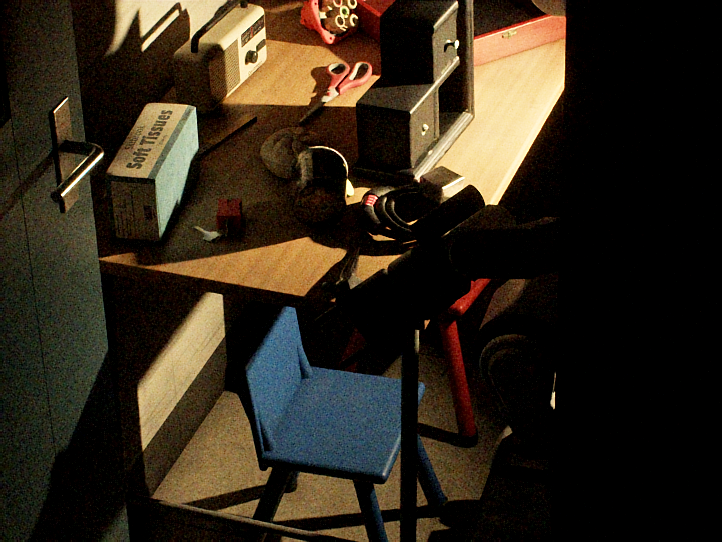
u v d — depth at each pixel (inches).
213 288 117.38
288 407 136.12
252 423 131.06
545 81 135.73
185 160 123.61
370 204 121.40
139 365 140.47
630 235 48.82
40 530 111.45
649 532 53.25
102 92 128.13
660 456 51.88
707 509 52.12
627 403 51.37
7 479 106.72
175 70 131.51
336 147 129.25
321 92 135.18
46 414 109.81
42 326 107.66
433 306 106.67
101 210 123.71
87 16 124.48
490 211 106.89
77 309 111.31
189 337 148.13
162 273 118.09
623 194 48.31
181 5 137.30
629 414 51.52
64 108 105.51
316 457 131.73
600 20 46.18
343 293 108.15
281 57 139.34
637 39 46.12
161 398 145.07
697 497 52.05
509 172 126.42
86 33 124.72
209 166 127.68
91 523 117.65
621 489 52.83
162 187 119.41
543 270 104.34
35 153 103.74
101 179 126.68
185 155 123.51
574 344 50.98
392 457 131.73
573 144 48.06
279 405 134.77
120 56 129.73
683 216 48.08
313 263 118.44
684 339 49.83
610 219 48.78
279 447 132.66
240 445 150.83
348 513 144.27
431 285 105.87
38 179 104.52
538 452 124.51
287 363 136.03
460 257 104.43
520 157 128.23
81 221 110.00
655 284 49.30
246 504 145.32
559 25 139.90
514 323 119.80
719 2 45.01
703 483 51.78
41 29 102.19
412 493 125.06
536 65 137.59
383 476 130.23
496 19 142.69
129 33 130.42
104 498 118.80
